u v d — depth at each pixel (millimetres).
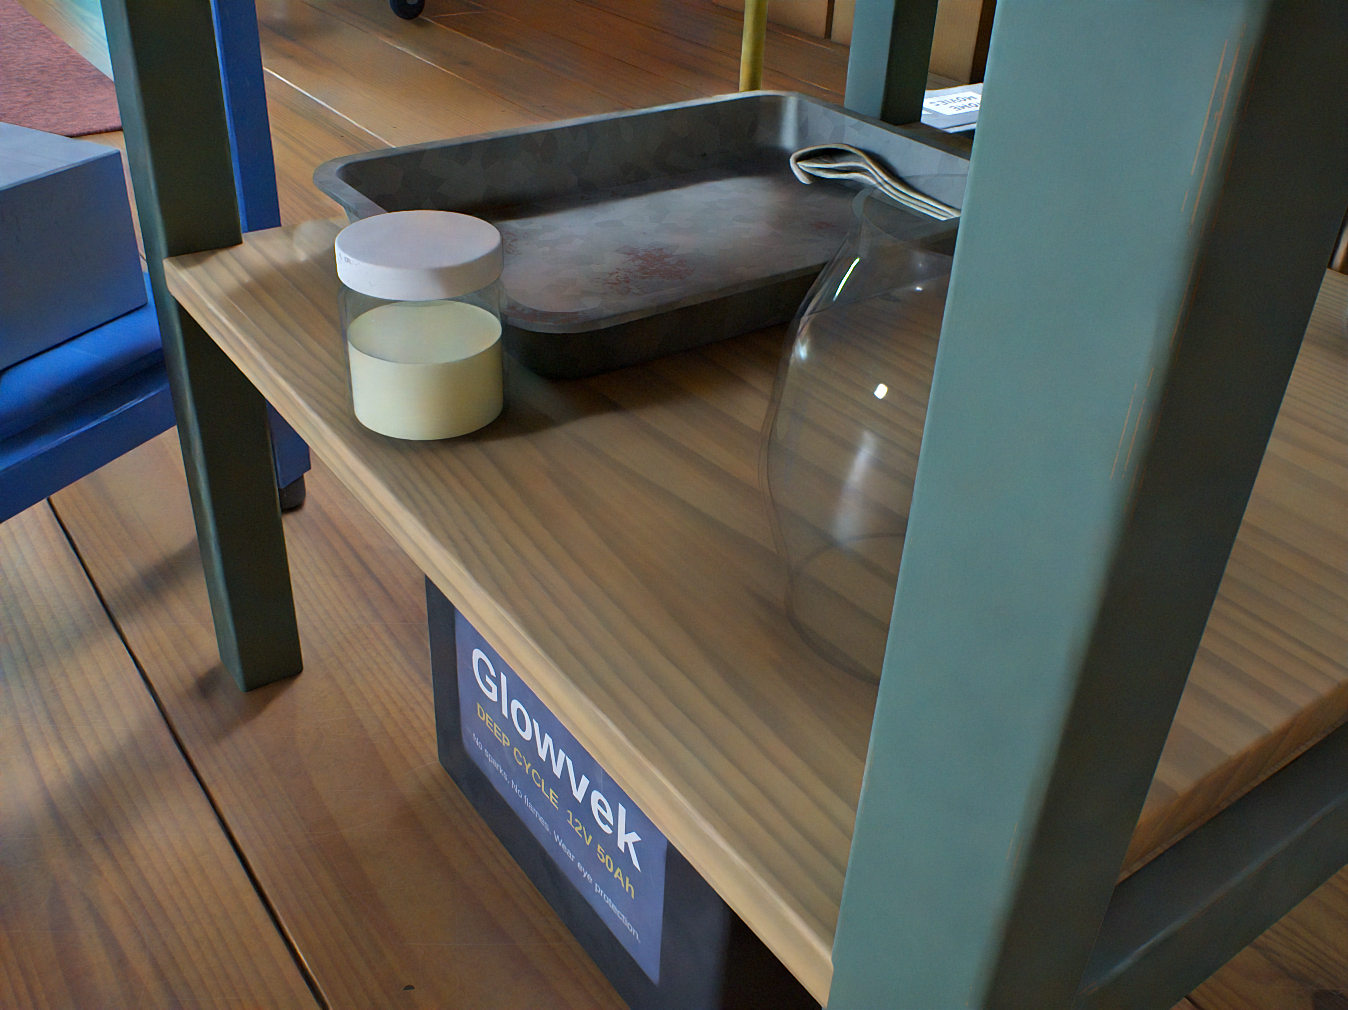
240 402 628
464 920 589
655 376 493
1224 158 146
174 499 881
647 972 520
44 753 668
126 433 720
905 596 212
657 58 2044
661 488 423
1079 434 172
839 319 547
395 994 554
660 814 313
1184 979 324
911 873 233
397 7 2182
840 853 291
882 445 454
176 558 822
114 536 840
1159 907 304
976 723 207
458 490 416
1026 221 169
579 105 1785
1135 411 164
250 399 631
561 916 585
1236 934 335
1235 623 372
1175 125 147
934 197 648
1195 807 321
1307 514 427
